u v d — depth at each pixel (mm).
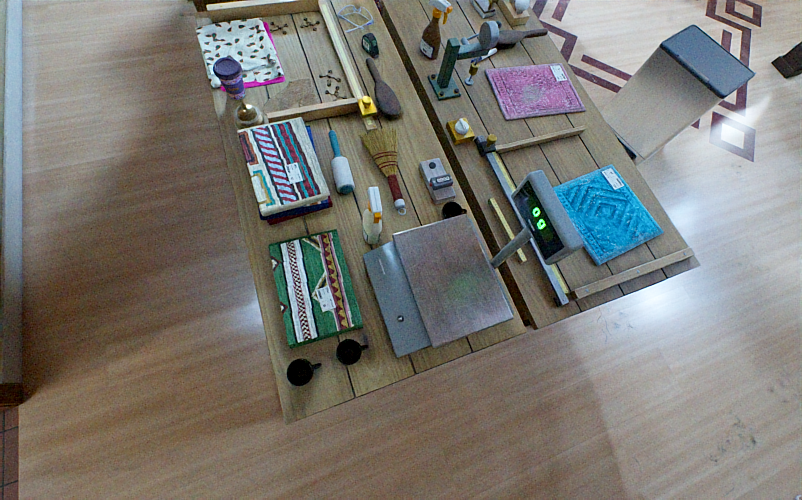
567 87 1449
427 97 1358
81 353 1588
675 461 1731
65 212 1813
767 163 2572
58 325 1618
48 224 1780
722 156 2541
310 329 938
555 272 1137
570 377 1819
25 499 1381
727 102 2766
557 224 692
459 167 1263
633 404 1808
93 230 1796
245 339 1695
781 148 2649
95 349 1601
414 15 1511
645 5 3111
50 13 2272
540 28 1582
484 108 1364
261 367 1658
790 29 3253
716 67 1892
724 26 3141
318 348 947
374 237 1027
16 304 1600
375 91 1248
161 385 1581
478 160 1268
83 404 1518
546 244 736
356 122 1239
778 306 2133
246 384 1624
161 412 1543
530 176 728
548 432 1708
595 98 2601
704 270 2163
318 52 1338
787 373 1975
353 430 1608
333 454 1564
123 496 1421
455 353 986
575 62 2720
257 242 1034
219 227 1884
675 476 1705
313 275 994
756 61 3009
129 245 1791
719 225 2306
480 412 1704
